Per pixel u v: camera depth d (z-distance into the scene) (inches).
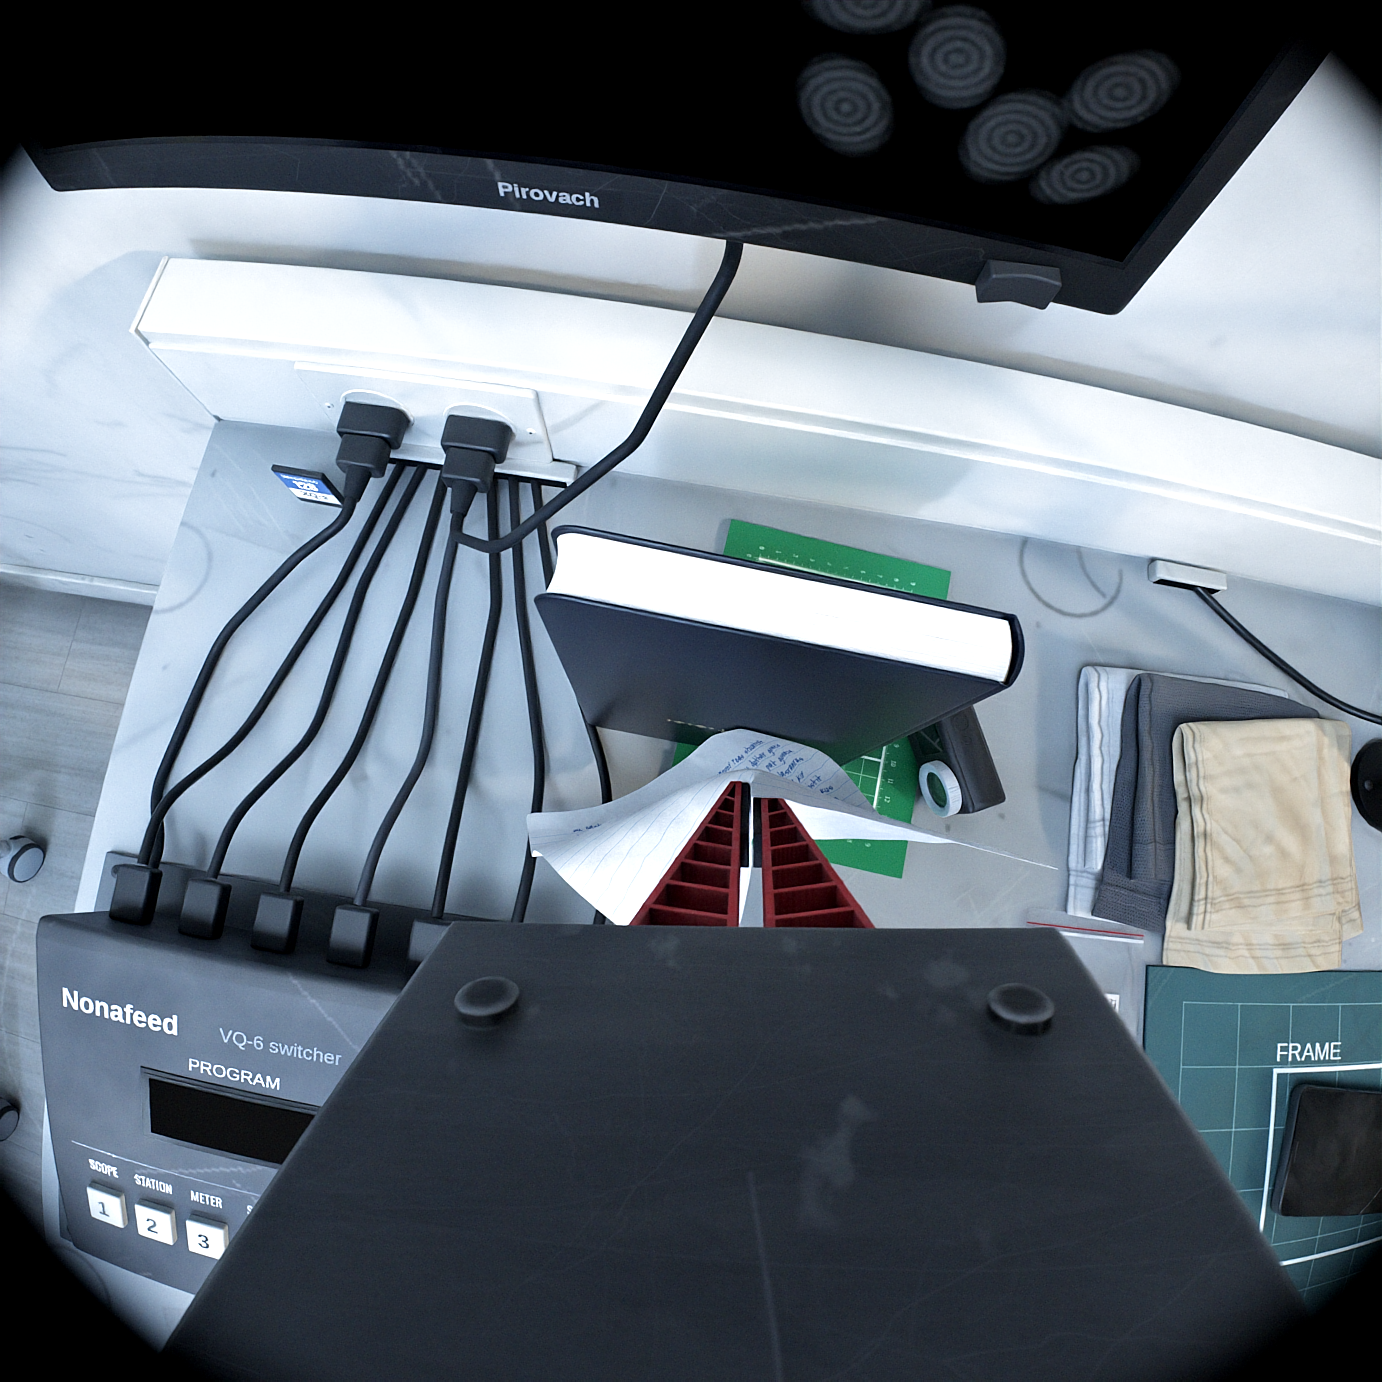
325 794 14.27
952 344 15.53
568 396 14.49
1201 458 14.70
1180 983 15.64
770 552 17.19
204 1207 11.78
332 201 13.45
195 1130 11.63
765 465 16.07
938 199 6.87
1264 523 15.25
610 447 16.17
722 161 6.79
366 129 6.72
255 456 16.91
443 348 13.93
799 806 10.23
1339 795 16.66
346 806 15.31
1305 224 10.92
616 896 8.48
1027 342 15.09
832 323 15.44
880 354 14.61
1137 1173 1.99
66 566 40.98
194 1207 11.77
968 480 15.55
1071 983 2.90
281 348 14.00
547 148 6.84
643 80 6.04
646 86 6.09
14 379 20.55
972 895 15.88
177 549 16.26
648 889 8.33
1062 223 6.88
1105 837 15.89
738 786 7.76
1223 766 15.86
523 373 14.11
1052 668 17.19
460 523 14.97
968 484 15.71
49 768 42.76
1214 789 15.72
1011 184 6.56
